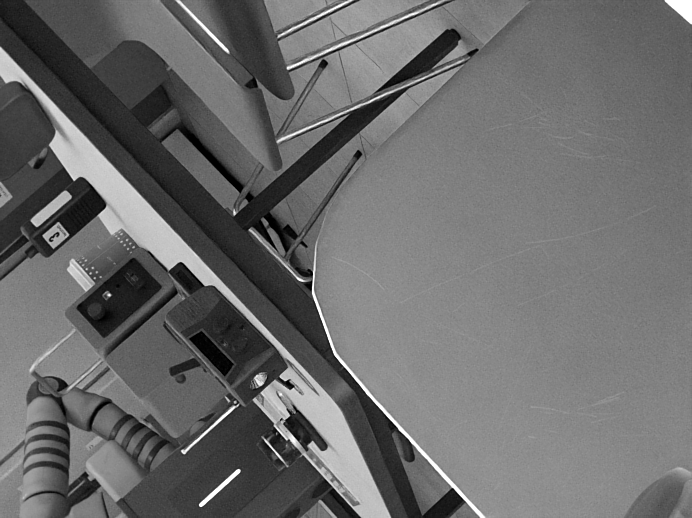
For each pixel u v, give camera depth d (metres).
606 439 0.790
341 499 3.885
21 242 2.495
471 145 0.811
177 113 7.079
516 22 0.812
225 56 2.797
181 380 2.088
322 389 1.899
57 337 6.914
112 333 2.463
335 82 4.402
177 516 3.348
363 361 0.808
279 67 2.500
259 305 1.935
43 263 7.022
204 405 2.482
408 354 0.806
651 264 0.796
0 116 2.152
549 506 0.790
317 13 2.770
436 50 3.265
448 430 0.800
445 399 0.802
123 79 5.728
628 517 0.179
